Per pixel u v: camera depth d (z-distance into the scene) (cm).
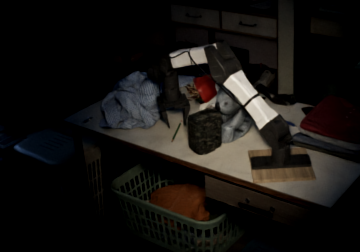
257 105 196.5
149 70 224.6
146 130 232.7
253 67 452.9
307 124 207.7
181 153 214.6
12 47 462.3
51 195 272.3
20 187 317.0
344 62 415.0
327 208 178.7
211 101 244.0
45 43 485.8
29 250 267.7
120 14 493.0
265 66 450.3
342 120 212.6
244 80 199.5
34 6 476.2
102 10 487.6
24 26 466.2
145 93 239.4
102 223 305.2
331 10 360.0
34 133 289.2
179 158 211.5
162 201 263.1
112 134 231.4
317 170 198.3
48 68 328.1
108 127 232.5
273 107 244.5
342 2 380.6
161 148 218.9
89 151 272.9
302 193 186.5
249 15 383.5
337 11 357.2
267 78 416.7
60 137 281.9
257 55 459.3
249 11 381.1
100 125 237.8
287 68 371.7
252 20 383.6
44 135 284.8
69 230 279.5
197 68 434.0
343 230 289.1
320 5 380.5
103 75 497.2
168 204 260.4
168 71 217.2
